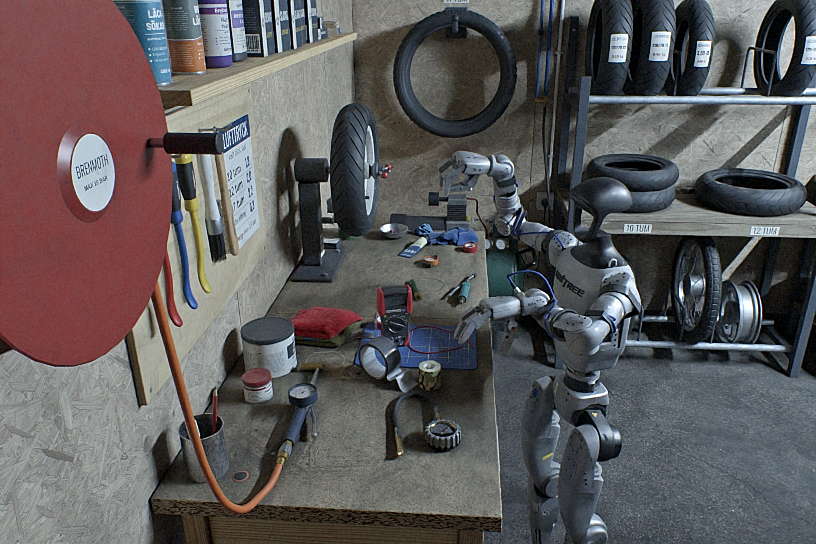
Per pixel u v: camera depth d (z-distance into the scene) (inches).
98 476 40.20
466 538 46.81
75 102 24.66
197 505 46.58
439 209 137.38
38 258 22.74
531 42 123.15
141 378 44.13
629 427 110.33
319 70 97.47
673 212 116.52
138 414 45.03
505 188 67.29
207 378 57.19
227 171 58.94
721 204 115.76
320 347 66.49
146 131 30.20
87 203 25.18
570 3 120.00
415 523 45.62
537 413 72.56
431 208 137.44
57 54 23.51
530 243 69.91
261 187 71.04
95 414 39.70
